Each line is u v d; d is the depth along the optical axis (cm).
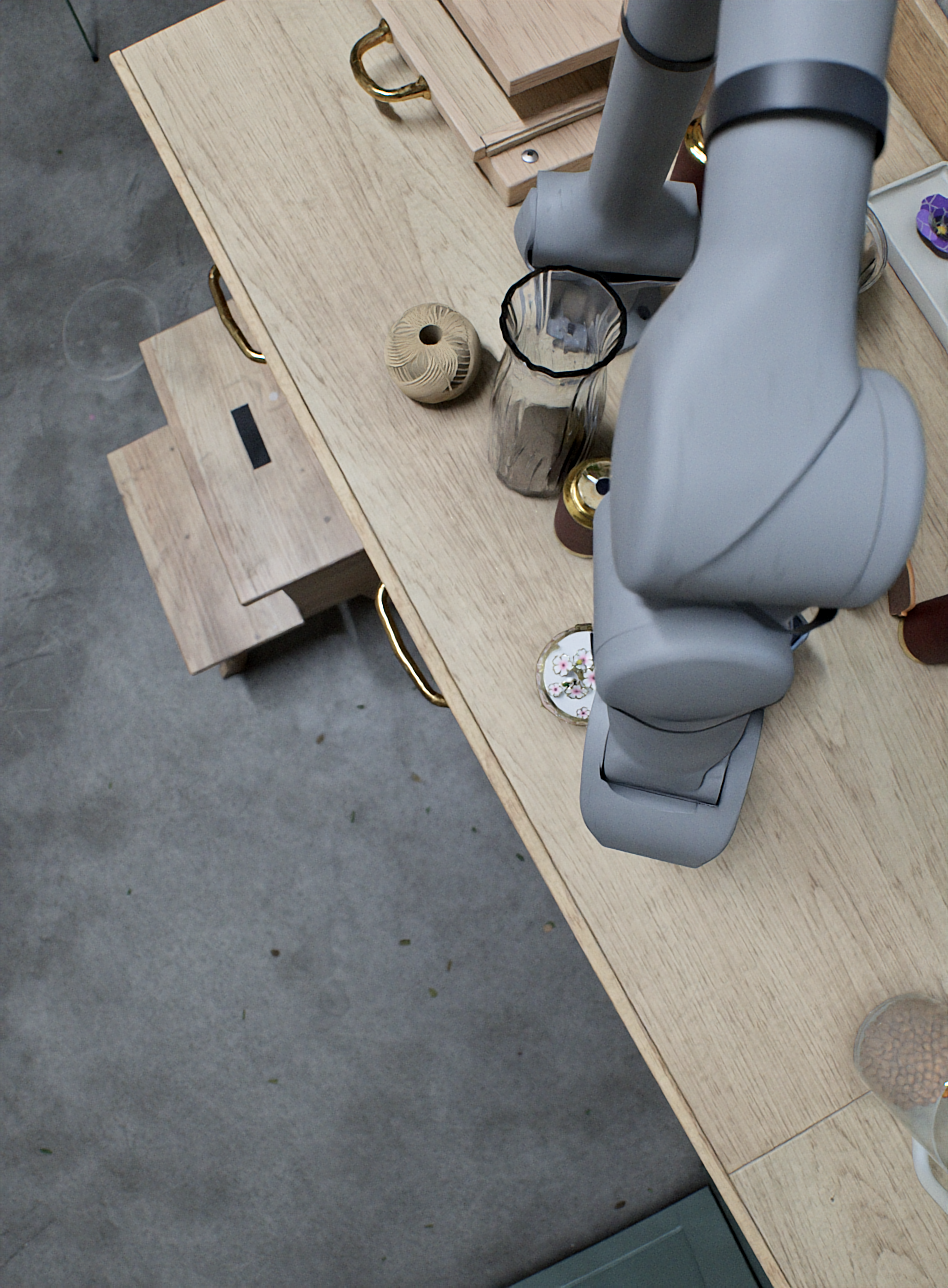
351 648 151.0
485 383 62.5
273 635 126.0
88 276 156.2
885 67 16.3
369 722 150.1
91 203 157.5
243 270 63.0
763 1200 57.9
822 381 17.9
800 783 60.5
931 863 60.1
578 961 147.2
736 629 24.1
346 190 63.7
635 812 42.4
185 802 148.5
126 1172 142.7
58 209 157.4
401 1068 145.3
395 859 148.2
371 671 150.8
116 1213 142.0
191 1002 145.6
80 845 147.5
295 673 150.5
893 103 65.2
